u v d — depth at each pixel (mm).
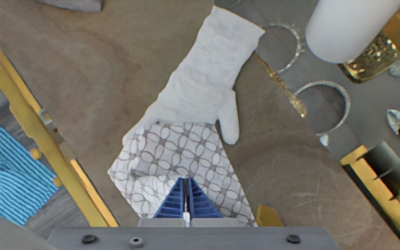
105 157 396
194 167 383
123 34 422
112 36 422
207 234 158
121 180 386
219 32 413
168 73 414
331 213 388
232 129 392
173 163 379
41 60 415
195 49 413
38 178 1410
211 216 196
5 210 1383
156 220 179
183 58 418
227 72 408
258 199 390
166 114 397
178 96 400
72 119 403
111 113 405
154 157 373
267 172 395
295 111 409
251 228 163
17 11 424
